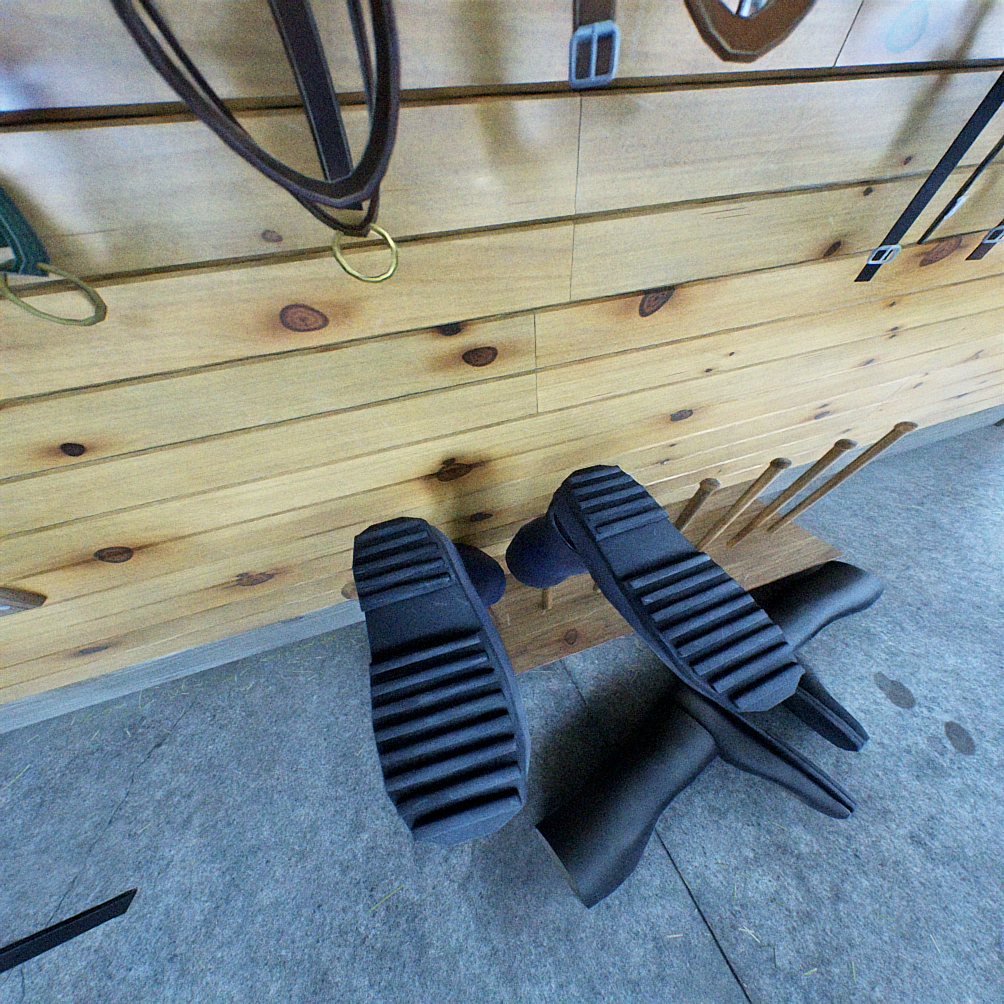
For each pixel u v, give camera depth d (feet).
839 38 0.845
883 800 1.892
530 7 0.664
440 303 1.056
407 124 0.736
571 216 0.981
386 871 1.854
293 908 1.783
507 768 0.721
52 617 1.674
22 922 1.830
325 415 1.253
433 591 0.940
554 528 1.284
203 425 1.134
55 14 0.530
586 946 1.612
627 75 0.781
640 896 1.711
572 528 1.154
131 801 2.188
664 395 1.772
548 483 2.118
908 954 1.520
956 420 3.733
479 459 1.720
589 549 1.110
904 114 1.036
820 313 1.643
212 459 1.247
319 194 0.532
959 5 0.866
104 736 2.494
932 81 0.988
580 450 1.936
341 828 2.002
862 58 0.892
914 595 2.760
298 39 0.546
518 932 1.660
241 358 1.007
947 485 3.634
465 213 0.893
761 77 0.868
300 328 0.990
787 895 1.673
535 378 1.414
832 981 1.486
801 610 2.491
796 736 2.140
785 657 0.879
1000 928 1.550
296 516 1.636
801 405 2.354
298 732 2.402
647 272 1.190
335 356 1.087
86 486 1.178
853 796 1.731
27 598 1.455
